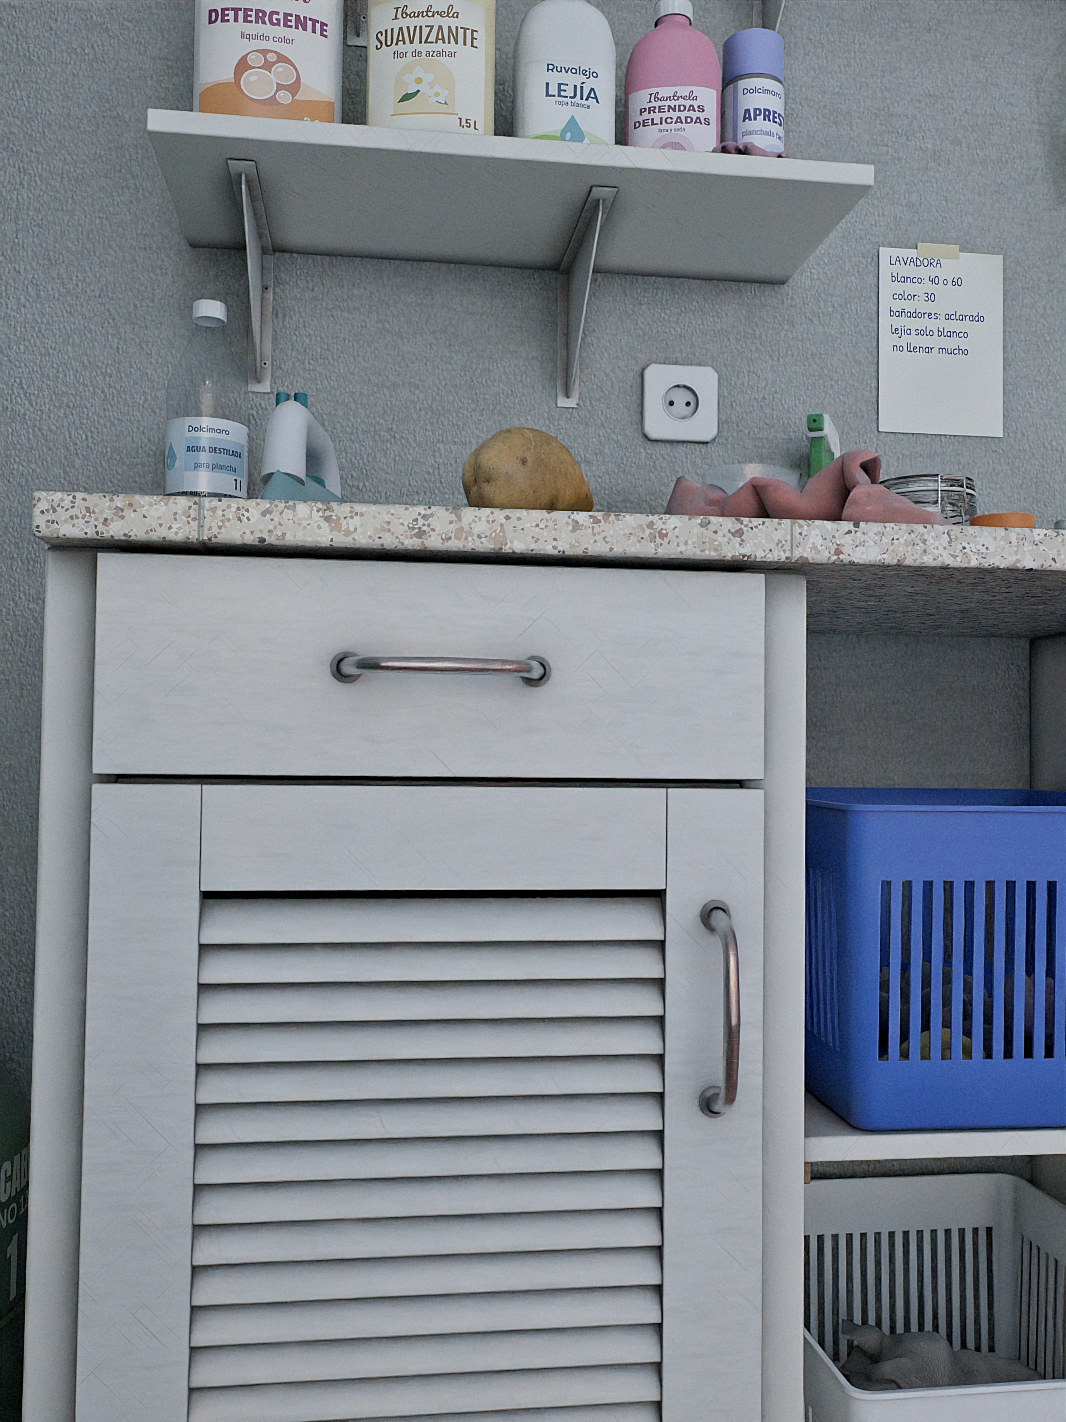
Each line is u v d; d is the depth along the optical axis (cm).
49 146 128.3
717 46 138.3
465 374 133.3
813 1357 96.1
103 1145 79.7
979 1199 134.2
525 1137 84.5
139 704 80.9
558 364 134.5
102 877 80.2
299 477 104.0
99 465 127.9
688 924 85.3
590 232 121.0
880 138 140.5
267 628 82.1
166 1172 80.1
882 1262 132.2
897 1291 132.2
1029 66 143.2
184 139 106.7
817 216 120.4
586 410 135.0
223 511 80.4
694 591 86.1
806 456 138.1
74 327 128.1
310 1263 82.3
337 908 83.3
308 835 82.1
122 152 129.3
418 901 84.3
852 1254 131.9
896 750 138.4
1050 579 92.8
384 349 132.2
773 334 138.1
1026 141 142.9
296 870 81.9
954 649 139.7
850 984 90.8
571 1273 83.8
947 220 141.3
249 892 128.5
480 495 87.7
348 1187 82.6
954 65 142.0
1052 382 142.3
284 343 130.9
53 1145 81.1
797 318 138.5
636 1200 84.5
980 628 130.0
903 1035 111.8
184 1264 80.1
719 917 83.7
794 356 138.3
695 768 85.7
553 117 119.9
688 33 124.0
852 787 133.3
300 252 130.7
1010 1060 91.3
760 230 123.8
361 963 82.8
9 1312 105.1
